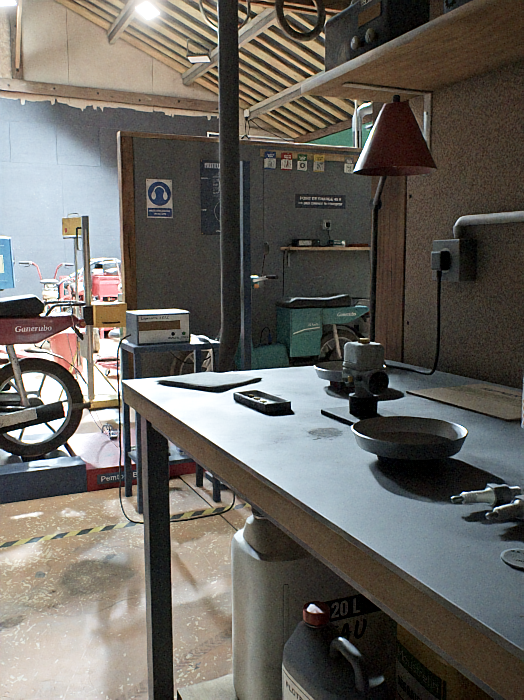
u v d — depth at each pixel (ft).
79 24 32.382
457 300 4.776
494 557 1.875
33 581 8.035
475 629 1.580
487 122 4.422
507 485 2.467
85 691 5.981
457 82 4.641
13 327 11.123
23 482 10.689
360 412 3.450
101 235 33.882
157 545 4.633
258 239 19.189
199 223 18.436
